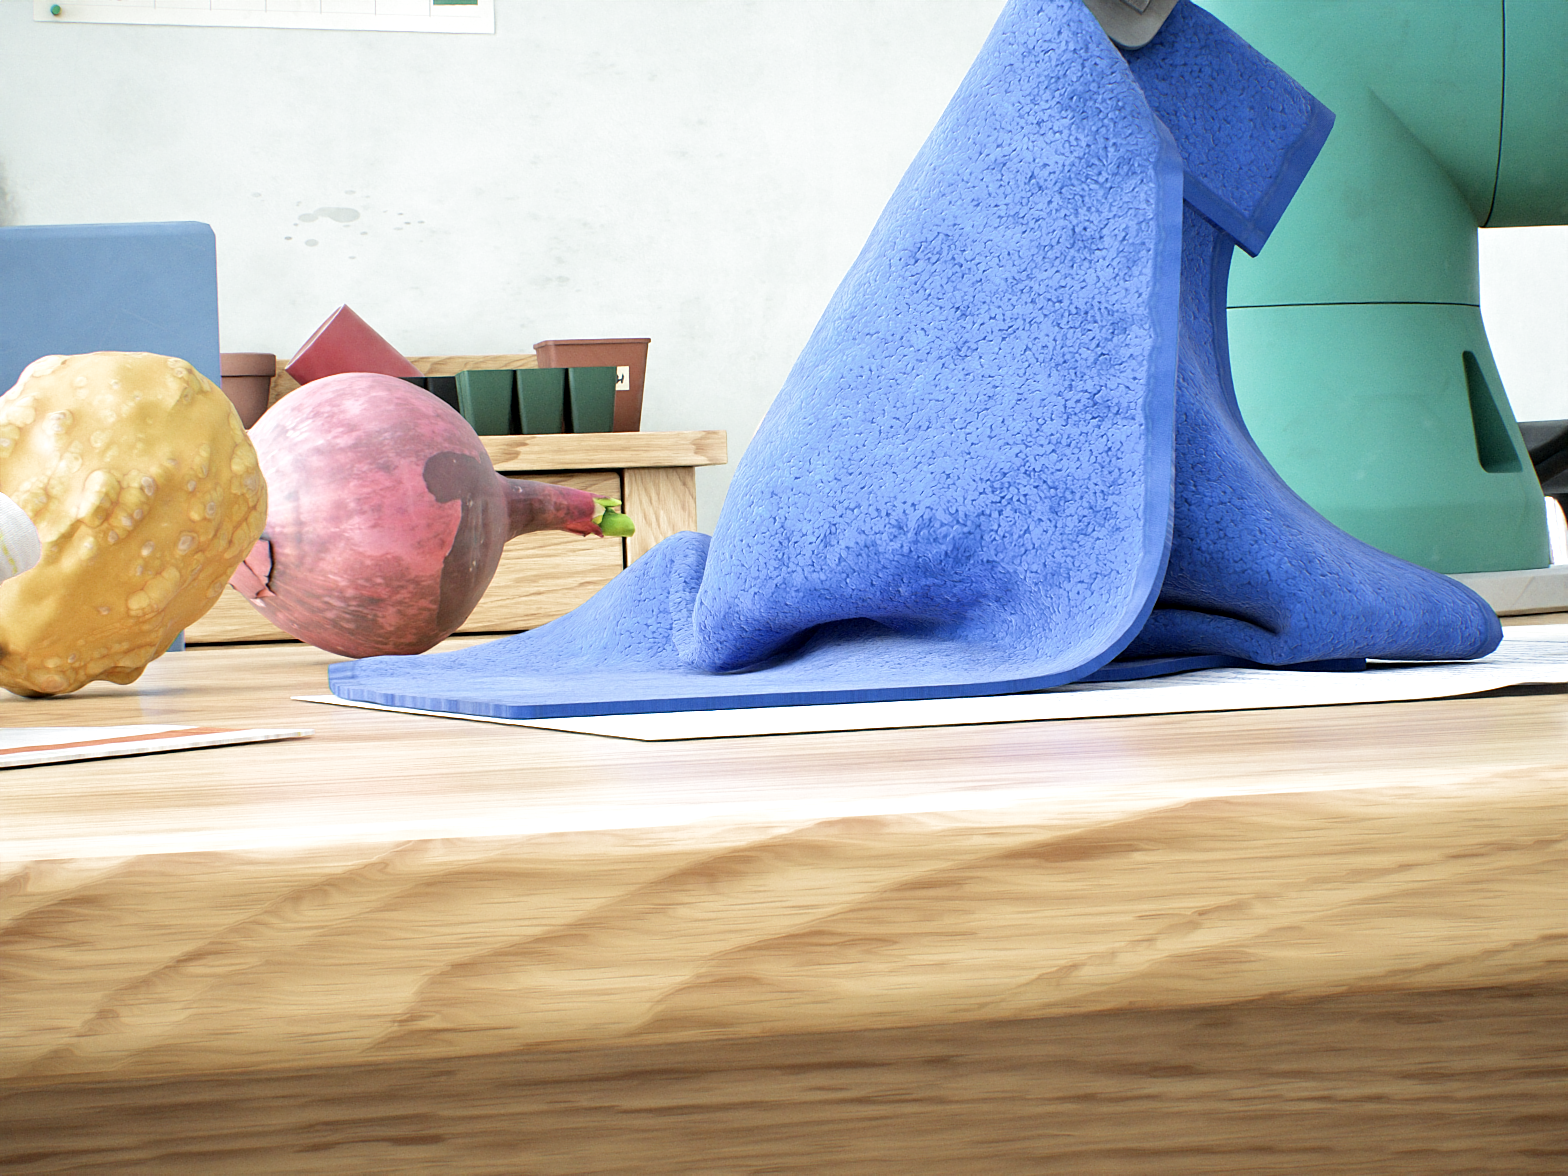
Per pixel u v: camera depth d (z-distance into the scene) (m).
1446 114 1.065
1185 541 0.717
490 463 1.004
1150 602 0.688
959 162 0.737
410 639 0.993
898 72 3.920
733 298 3.876
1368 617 0.719
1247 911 0.455
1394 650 0.730
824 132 3.900
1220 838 0.454
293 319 3.761
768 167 3.885
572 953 0.434
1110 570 0.696
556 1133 0.482
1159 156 0.728
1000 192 0.730
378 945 0.428
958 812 0.448
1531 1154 0.516
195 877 0.424
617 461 3.257
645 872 0.436
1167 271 0.717
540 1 3.824
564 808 0.446
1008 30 0.746
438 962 0.430
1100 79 0.734
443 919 0.430
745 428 3.880
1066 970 0.449
